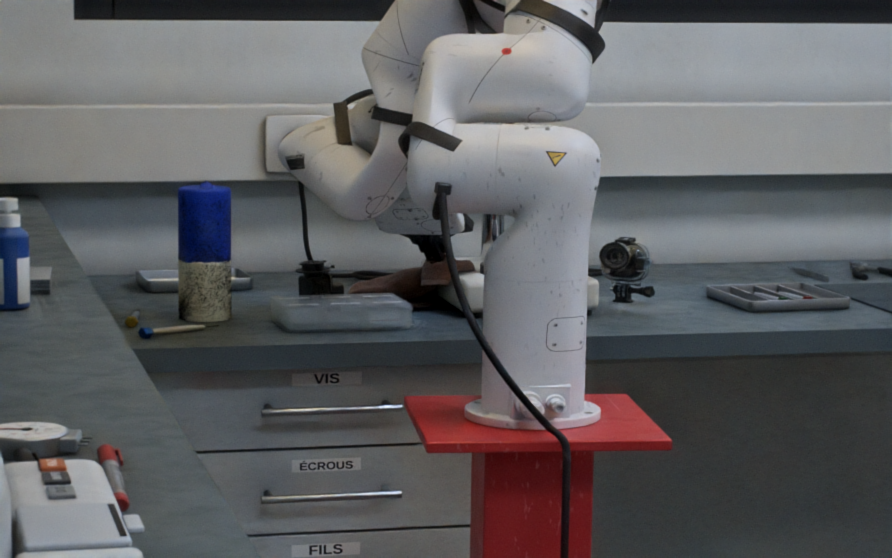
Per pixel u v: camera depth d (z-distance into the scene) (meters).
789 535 3.197
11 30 2.869
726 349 2.554
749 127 3.063
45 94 2.893
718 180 3.120
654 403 3.114
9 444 1.396
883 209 3.184
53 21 2.878
